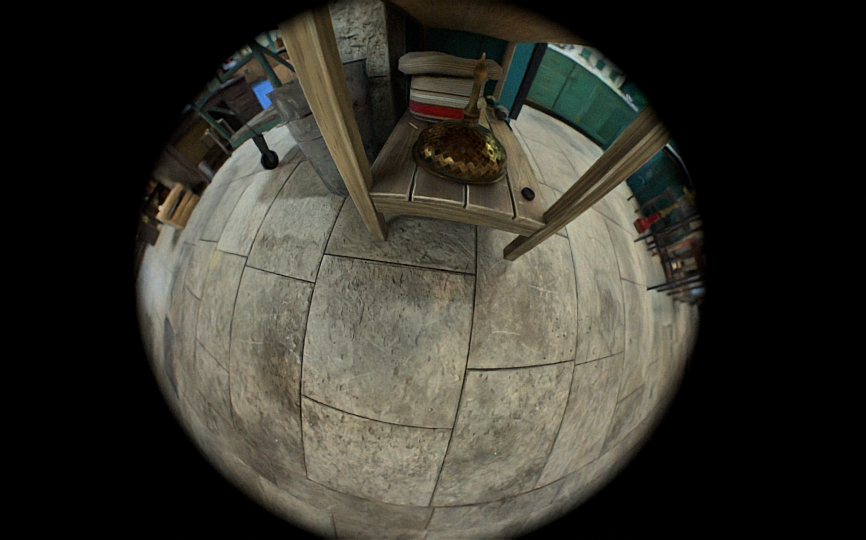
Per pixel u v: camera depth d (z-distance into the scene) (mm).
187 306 351
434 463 270
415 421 322
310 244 467
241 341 352
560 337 387
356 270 444
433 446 293
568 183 617
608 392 292
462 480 238
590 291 433
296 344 372
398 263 457
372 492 210
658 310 383
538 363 367
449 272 450
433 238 476
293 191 546
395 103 395
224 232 494
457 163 247
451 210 299
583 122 908
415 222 491
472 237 480
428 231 483
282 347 365
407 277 440
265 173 615
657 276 467
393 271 445
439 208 299
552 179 609
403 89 413
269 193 554
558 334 391
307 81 70
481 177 268
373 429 309
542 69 583
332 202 518
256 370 328
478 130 230
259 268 442
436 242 472
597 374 329
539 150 699
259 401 290
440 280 440
